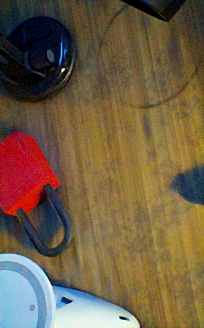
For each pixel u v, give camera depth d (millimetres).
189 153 563
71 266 593
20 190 599
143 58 594
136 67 595
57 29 618
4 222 628
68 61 613
